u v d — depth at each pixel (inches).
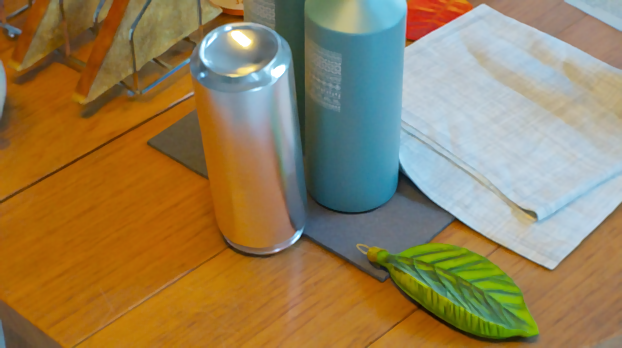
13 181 35.46
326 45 31.20
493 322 30.88
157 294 32.39
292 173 31.87
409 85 38.47
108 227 34.14
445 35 40.27
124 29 37.15
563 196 34.44
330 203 34.22
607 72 38.30
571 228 34.01
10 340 41.24
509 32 40.31
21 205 34.75
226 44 30.63
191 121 37.20
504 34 40.28
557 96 37.96
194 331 31.49
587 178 35.00
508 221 34.22
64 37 38.49
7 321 32.69
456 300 31.20
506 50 39.61
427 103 37.71
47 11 38.13
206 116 30.46
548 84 38.38
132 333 31.44
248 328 31.57
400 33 31.44
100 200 34.91
